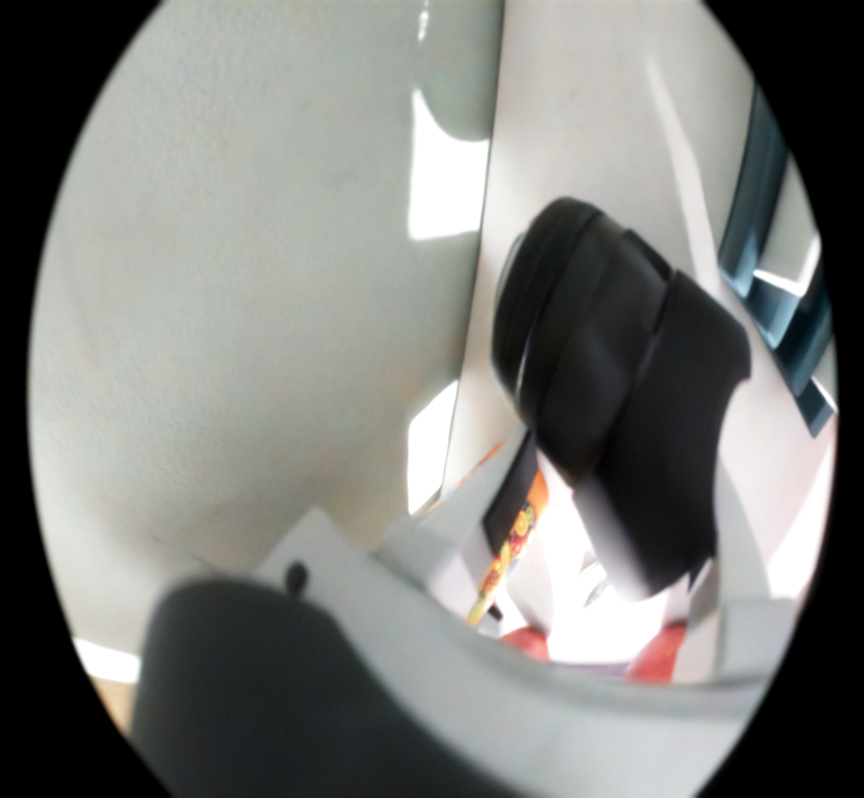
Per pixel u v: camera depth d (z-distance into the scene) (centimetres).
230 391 7.5
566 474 6.1
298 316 8.8
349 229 8.5
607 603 14.3
